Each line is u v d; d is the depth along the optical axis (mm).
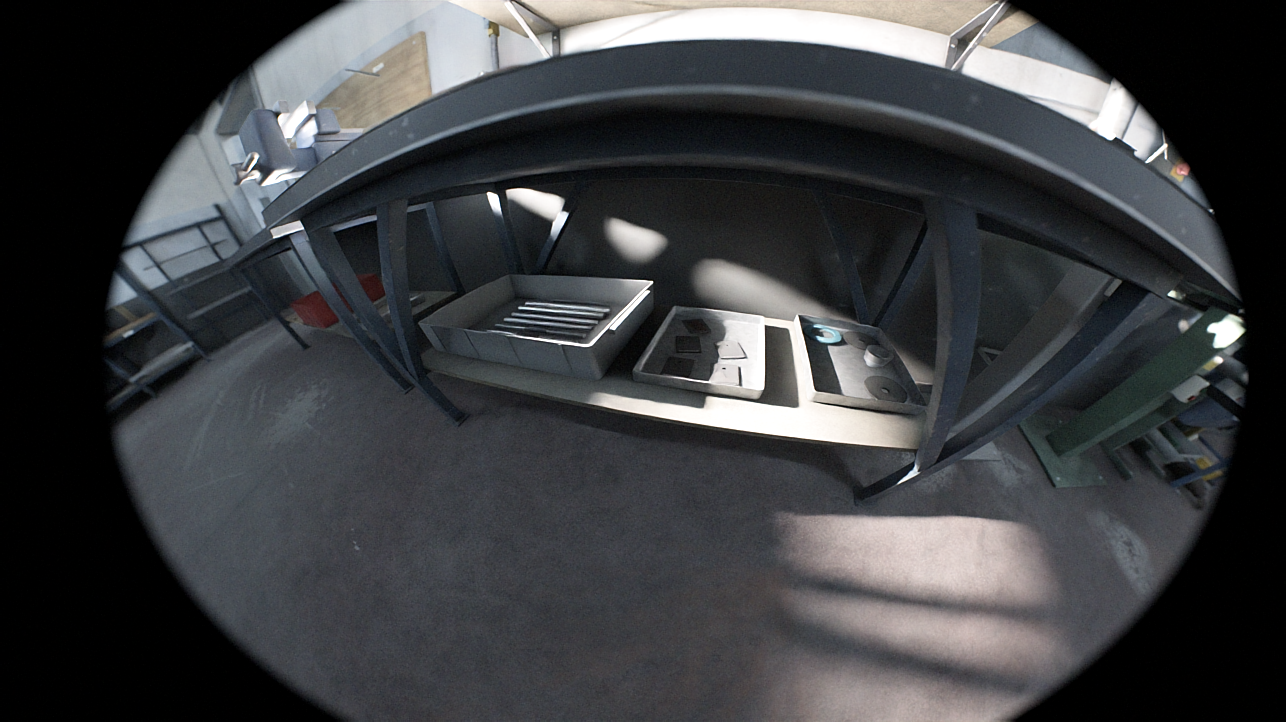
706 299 983
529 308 833
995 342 771
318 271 469
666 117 138
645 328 781
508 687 203
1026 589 272
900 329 873
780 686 231
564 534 538
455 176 191
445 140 130
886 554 469
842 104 82
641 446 772
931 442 359
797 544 524
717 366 635
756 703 203
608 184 714
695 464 727
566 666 267
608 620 369
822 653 285
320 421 696
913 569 419
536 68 85
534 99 103
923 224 531
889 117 83
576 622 358
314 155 161
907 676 194
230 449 454
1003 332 730
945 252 170
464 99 100
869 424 501
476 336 569
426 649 229
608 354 605
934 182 127
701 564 492
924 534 494
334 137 163
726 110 122
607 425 831
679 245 843
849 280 699
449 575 396
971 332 210
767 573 467
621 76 90
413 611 296
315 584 254
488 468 668
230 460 419
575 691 220
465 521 525
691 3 223
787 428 498
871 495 568
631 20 282
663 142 155
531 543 507
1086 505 402
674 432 819
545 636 319
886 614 336
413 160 163
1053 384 210
